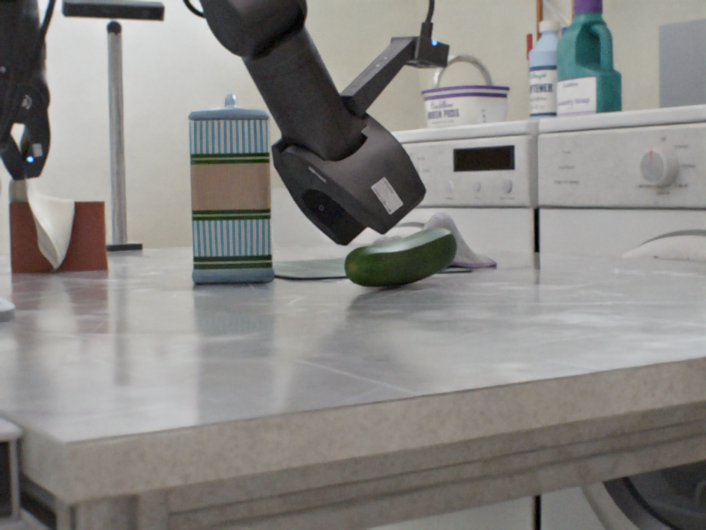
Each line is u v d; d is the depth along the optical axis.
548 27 2.437
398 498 0.546
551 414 0.583
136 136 3.134
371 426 0.524
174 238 3.206
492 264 1.401
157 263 1.584
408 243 1.143
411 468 0.550
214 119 1.199
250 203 1.207
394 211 1.067
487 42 3.330
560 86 2.285
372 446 0.525
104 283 1.245
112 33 1.940
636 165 1.757
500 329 0.785
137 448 0.464
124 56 3.106
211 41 3.239
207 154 1.199
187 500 0.488
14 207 1.441
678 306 0.913
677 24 1.946
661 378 0.624
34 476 0.483
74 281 1.280
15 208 1.441
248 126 1.200
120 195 1.966
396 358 0.659
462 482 0.568
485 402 0.559
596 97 2.199
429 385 0.566
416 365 0.631
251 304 0.987
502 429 0.566
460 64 3.440
